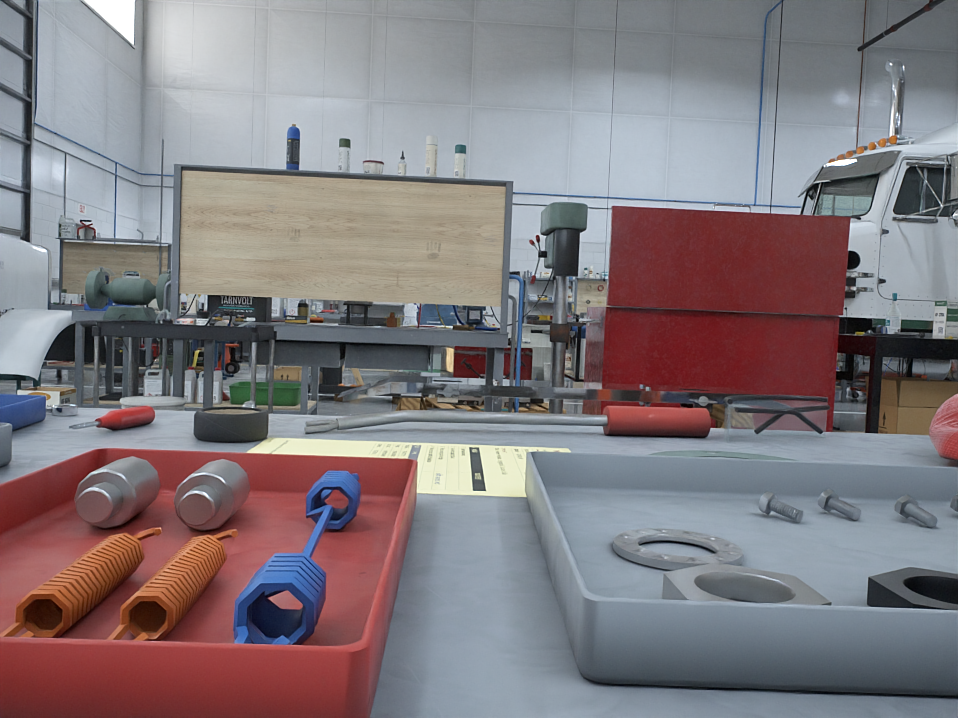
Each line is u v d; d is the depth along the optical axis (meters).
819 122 15.528
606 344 4.916
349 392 4.141
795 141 15.518
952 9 15.535
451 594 0.363
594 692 0.273
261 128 14.909
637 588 0.372
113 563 0.330
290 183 4.514
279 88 14.893
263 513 0.479
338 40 14.915
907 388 4.978
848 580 0.397
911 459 0.801
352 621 0.319
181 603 0.297
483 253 4.597
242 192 4.500
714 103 15.389
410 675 0.280
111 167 13.484
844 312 7.891
